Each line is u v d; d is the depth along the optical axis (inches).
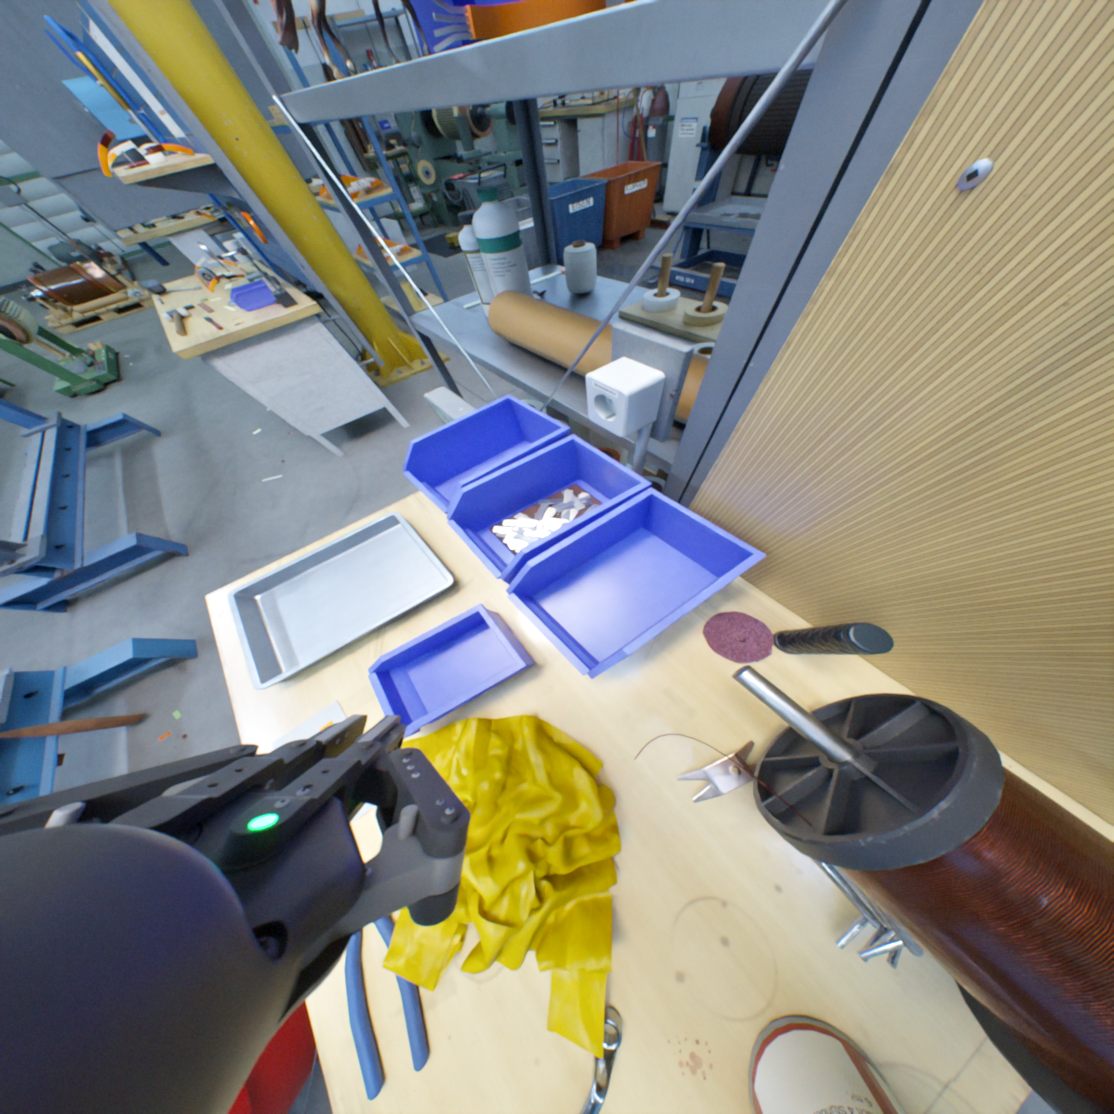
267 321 50.78
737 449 10.47
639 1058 9.35
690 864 11.35
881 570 9.83
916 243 4.87
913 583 9.34
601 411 14.84
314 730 15.19
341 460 76.25
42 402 114.98
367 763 4.75
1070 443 5.22
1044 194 3.91
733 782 12.03
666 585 16.73
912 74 5.18
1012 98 3.65
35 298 149.50
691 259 103.56
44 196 198.94
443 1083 9.52
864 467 7.91
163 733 46.81
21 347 98.44
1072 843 6.07
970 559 7.68
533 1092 9.26
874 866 6.25
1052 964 5.39
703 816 11.99
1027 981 5.53
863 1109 7.51
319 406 65.79
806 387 7.53
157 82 33.47
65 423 81.06
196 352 49.31
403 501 22.75
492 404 19.92
